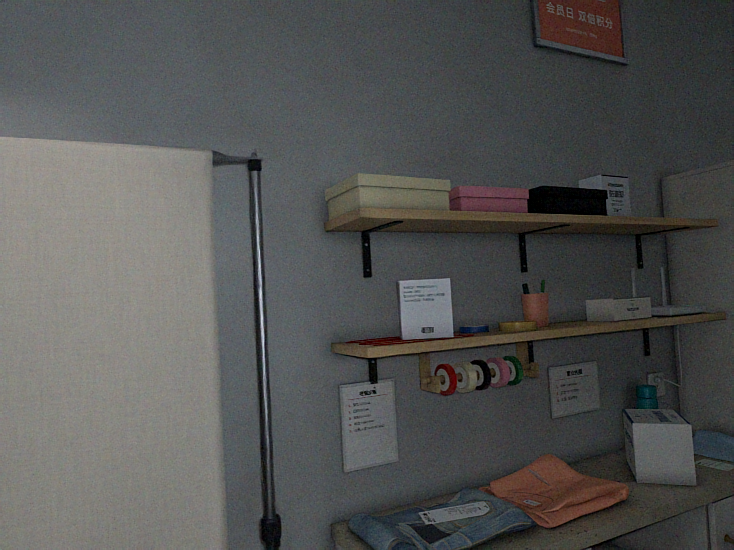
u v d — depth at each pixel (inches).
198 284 37.34
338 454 54.08
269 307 51.93
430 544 45.21
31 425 32.54
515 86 68.28
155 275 36.04
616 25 77.51
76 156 34.48
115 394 34.39
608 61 76.33
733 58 91.04
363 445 55.11
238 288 50.72
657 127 80.58
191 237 37.32
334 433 54.04
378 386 56.35
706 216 74.06
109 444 33.98
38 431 32.67
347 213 49.76
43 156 33.65
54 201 33.74
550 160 70.15
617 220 62.34
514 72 68.37
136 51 48.08
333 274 55.20
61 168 34.05
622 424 72.79
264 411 39.04
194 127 49.91
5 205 32.60
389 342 50.65
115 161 35.50
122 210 35.49
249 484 49.92
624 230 70.04
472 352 62.40
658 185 79.74
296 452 52.15
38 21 44.77
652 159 79.53
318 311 54.18
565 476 59.70
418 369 58.97
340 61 57.26
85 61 46.16
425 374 54.52
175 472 35.88
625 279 75.07
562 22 72.53
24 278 32.71
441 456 59.53
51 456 32.82
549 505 51.41
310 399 53.16
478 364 56.36
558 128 71.21
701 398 75.39
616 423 72.29
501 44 67.71
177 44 49.74
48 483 32.61
